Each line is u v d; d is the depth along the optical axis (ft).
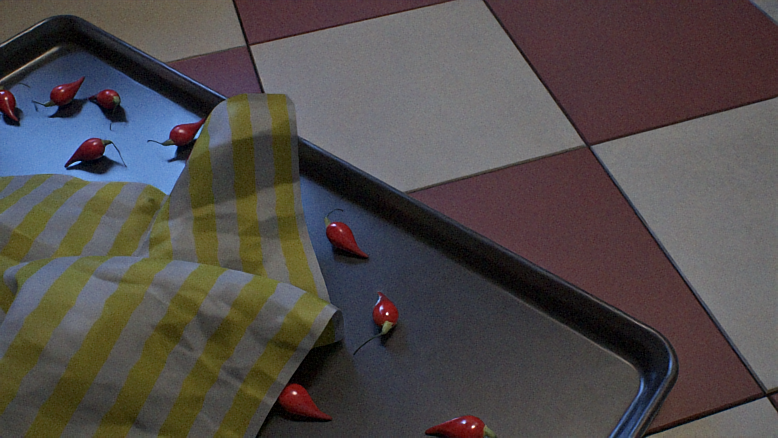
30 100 1.927
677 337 1.389
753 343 1.372
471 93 1.867
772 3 2.053
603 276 1.486
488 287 1.478
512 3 2.111
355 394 1.340
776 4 2.049
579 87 1.863
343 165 1.620
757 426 1.269
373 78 1.925
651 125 1.762
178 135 1.748
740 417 1.281
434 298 1.467
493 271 1.473
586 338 1.392
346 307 1.463
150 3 2.200
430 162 1.717
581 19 2.047
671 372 1.259
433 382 1.348
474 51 1.977
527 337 1.400
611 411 1.296
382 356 1.388
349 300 1.474
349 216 1.617
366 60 1.975
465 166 1.703
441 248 1.537
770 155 1.680
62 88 1.877
